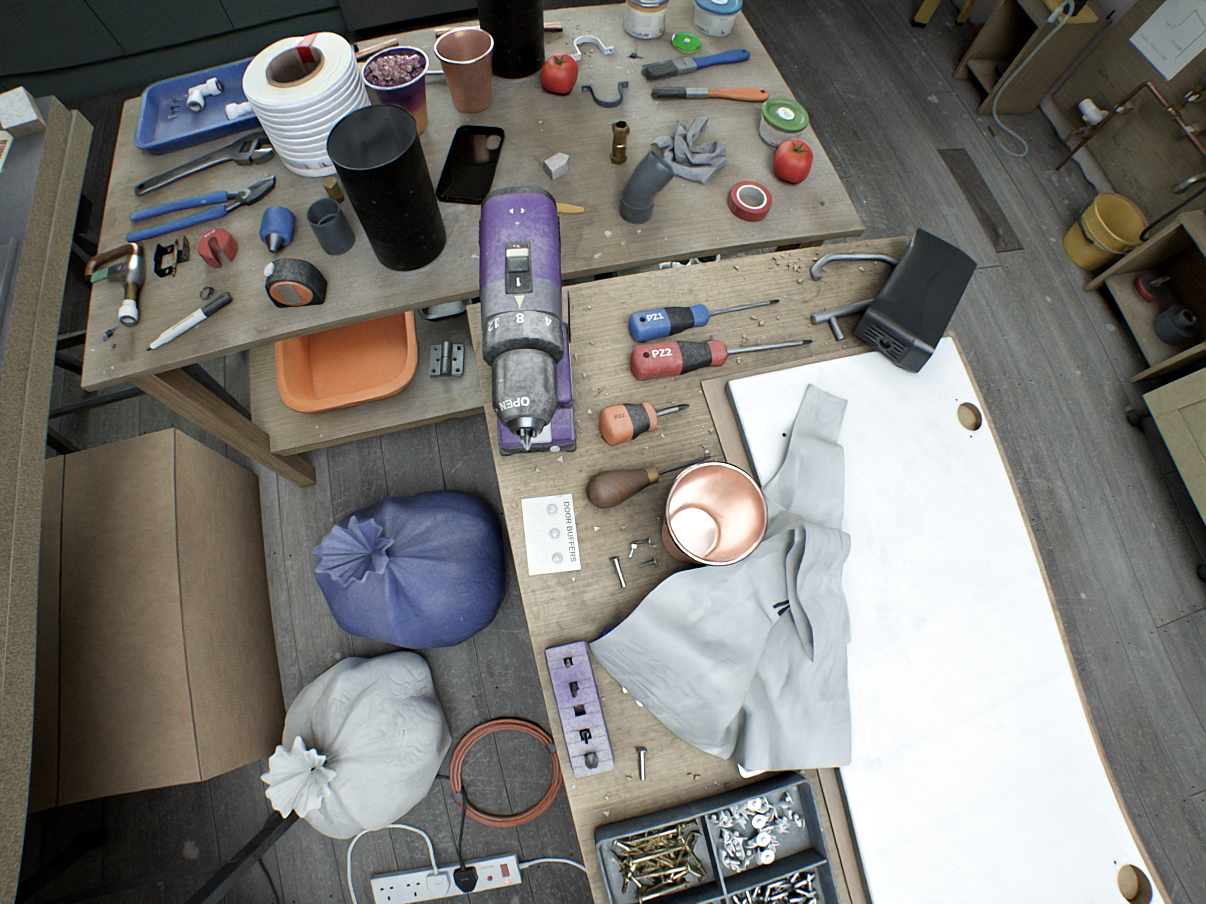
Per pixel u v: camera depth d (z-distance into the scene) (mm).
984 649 535
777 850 487
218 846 1105
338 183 806
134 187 800
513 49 823
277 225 730
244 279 750
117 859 1077
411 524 1074
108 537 960
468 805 1153
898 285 623
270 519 1355
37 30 1542
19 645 560
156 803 1120
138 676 886
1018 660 532
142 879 871
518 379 390
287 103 672
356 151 643
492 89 877
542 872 1133
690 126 866
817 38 2020
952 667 529
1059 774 494
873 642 536
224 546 1142
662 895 471
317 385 1199
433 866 1087
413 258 731
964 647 536
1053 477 1477
